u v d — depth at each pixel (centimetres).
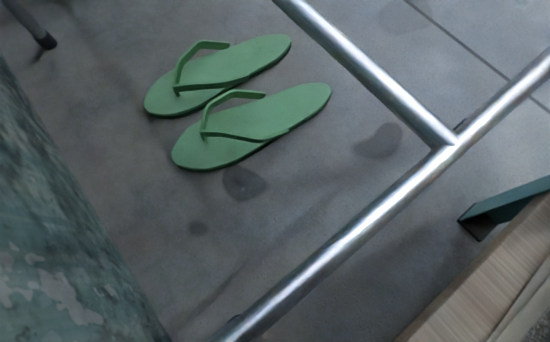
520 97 18.4
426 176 16.7
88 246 31.4
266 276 36.4
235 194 39.9
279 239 37.9
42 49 48.6
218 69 45.1
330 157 41.6
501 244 23.7
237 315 33.8
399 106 18.4
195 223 38.6
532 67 19.3
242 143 40.8
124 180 40.7
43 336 18.8
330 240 15.9
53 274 23.6
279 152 41.9
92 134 43.2
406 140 42.3
